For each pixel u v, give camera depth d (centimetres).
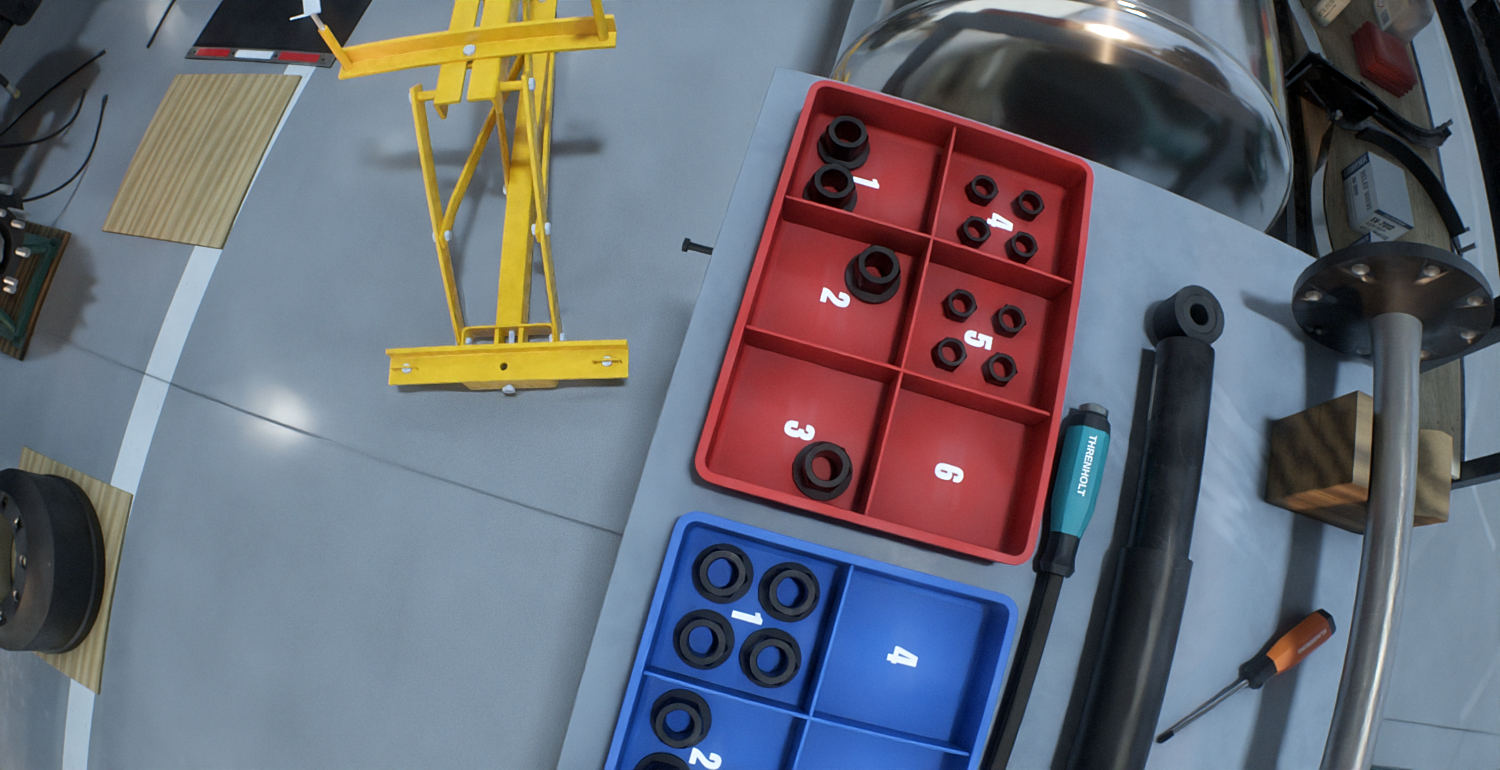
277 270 159.3
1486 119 76.9
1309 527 60.2
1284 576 59.3
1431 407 137.4
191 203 161.7
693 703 55.2
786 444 60.6
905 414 61.2
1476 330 48.3
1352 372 63.2
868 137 62.7
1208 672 57.7
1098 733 52.2
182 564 146.0
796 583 58.6
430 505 150.0
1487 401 159.4
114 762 136.0
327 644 144.0
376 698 142.3
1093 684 54.8
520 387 150.7
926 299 63.0
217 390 153.7
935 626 58.1
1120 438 61.4
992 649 55.1
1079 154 86.8
